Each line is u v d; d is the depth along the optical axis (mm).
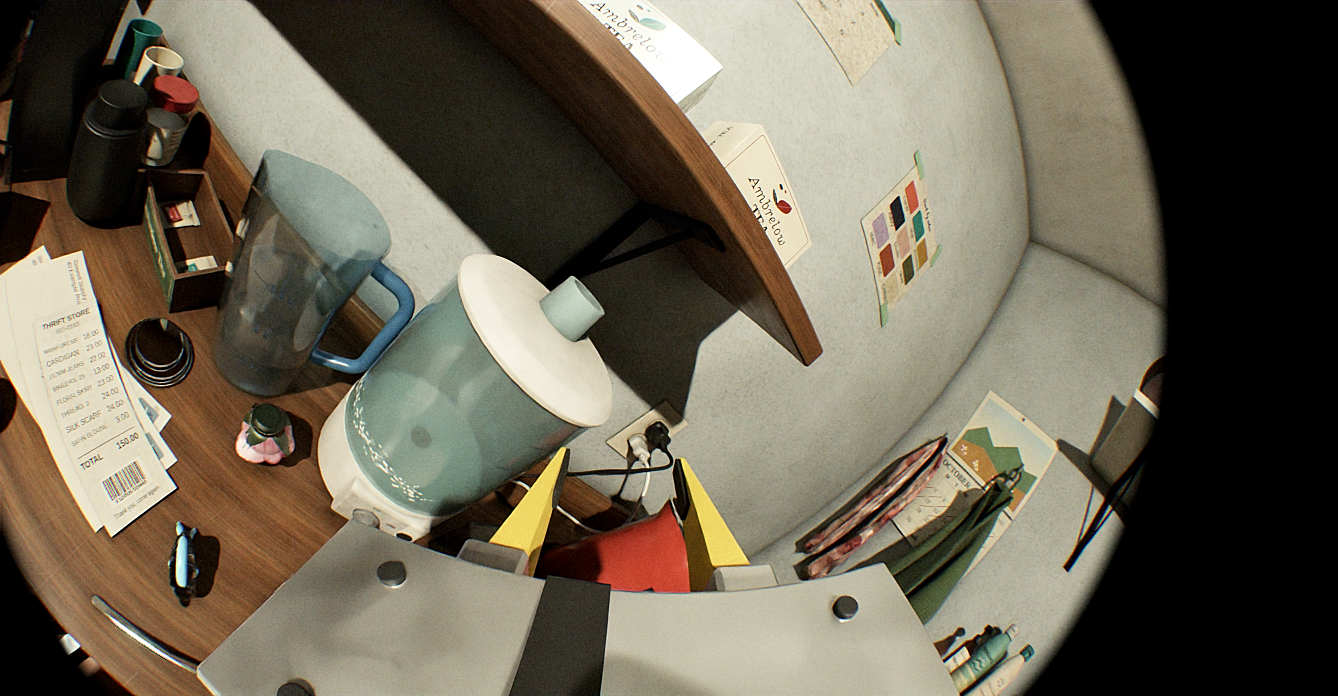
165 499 105
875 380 503
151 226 175
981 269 423
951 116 308
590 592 51
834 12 275
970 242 399
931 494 420
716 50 316
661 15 195
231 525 144
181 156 261
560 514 495
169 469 123
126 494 74
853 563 479
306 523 204
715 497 581
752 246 179
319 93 315
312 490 232
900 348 480
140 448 105
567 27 137
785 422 518
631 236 397
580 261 400
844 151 354
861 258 411
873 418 544
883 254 408
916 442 548
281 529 180
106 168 101
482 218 385
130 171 136
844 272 419
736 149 223
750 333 448
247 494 175
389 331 285
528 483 490
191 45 237
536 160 364
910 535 400
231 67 275
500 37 248
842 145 351
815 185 374
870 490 558
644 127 167
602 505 517
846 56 300
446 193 373
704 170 164
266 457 194
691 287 421
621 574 270
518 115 345
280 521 185
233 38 256
